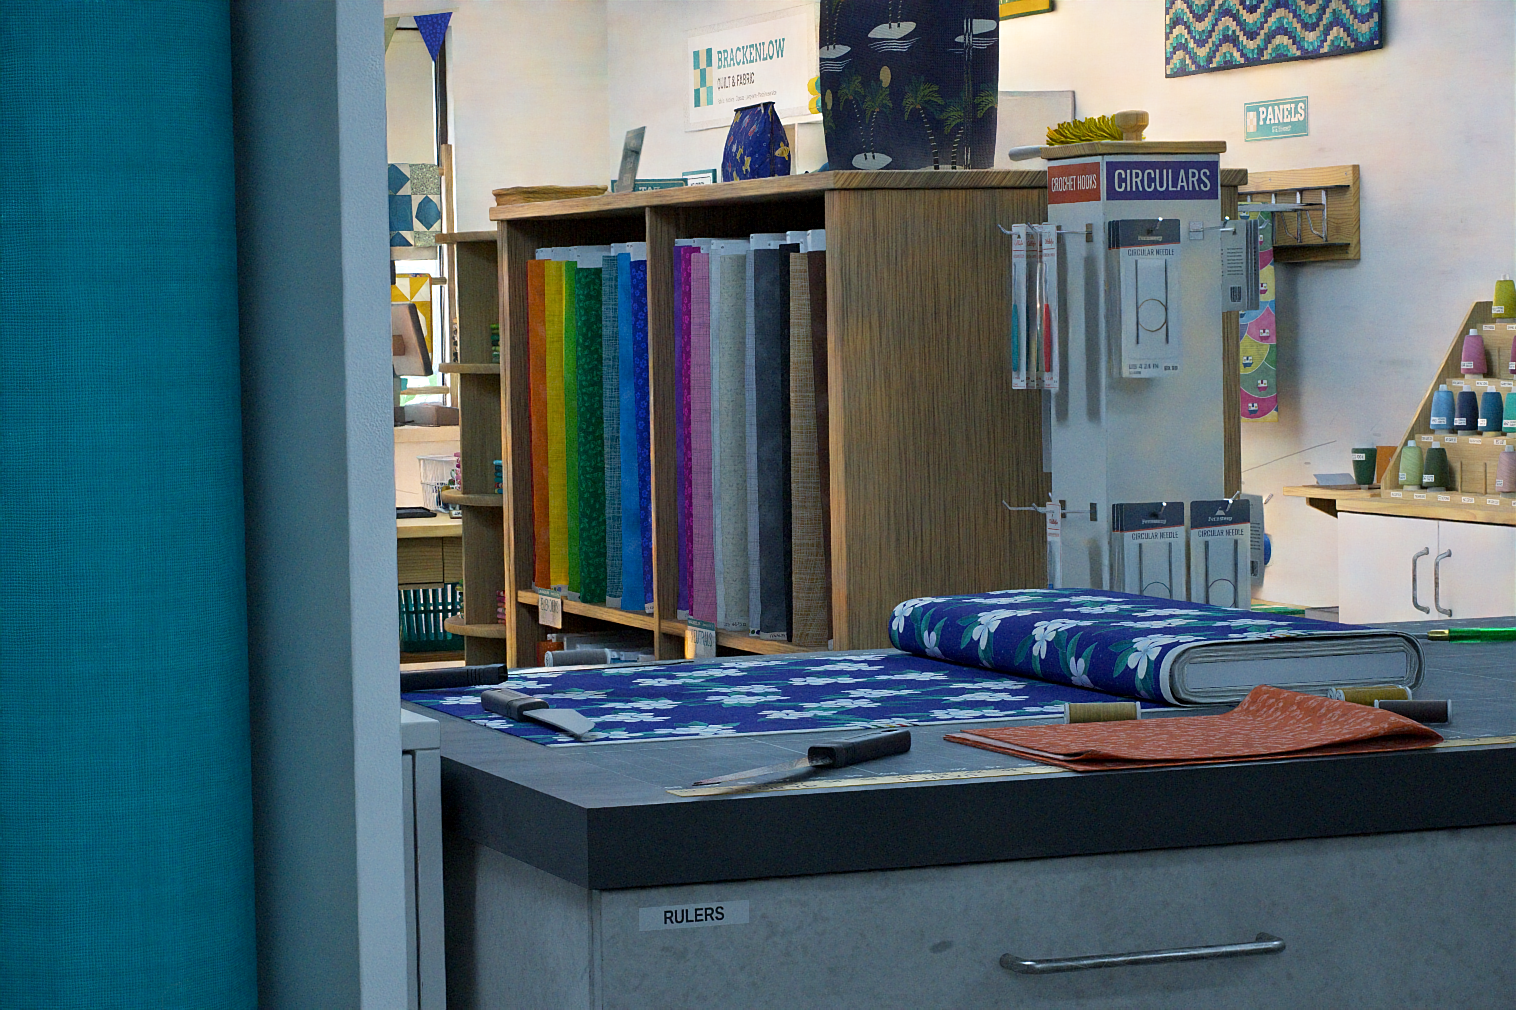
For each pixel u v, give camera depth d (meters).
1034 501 5.408
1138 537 4.993
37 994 0.484
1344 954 2.694
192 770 0.490
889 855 2.548
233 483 0.499
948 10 5.507
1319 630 3.056
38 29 0.477
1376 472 9.471
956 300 5.354
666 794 2.538
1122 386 5.041
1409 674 3.059
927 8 5.509
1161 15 10.495
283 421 0.496
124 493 0.482
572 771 2.674
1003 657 3.273
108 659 0.482
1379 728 2.696
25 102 0.478
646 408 6.157
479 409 7.208
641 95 14.513
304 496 0.488
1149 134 10.588
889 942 2.575
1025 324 5.112
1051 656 3.183
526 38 14.746
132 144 0.481
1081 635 3.151
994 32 5.546
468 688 3.264
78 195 0.479
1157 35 10.521
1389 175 9.393
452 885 2.815
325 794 0.483
